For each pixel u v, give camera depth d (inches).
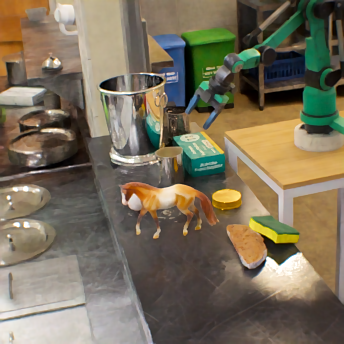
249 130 84.54
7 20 187.88
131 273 59.06
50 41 120.36
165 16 221.11
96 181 91.36
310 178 70.40
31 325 62.53
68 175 94.57
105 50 87.13
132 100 77.00
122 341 59.87
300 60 221.25
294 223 147.94
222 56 213.25
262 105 216.54
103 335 60.86
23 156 100.43
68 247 75.96
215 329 51.00
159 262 60.39
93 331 61.50
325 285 55.21
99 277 69.76
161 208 63.34
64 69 101.67
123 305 64.89
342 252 95.94
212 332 50.69
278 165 74.05
